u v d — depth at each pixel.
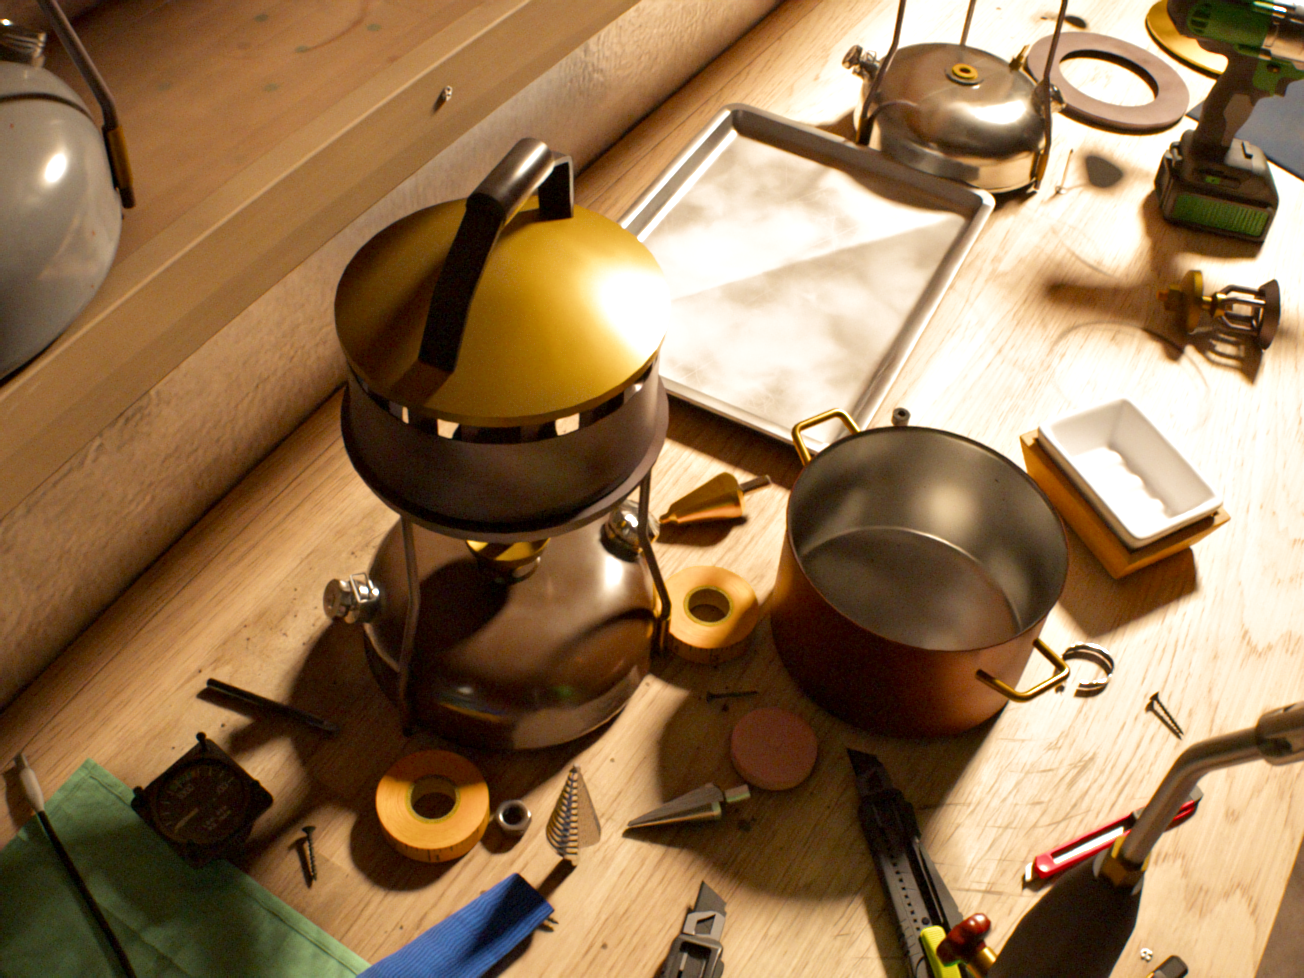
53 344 0.476
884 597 0.900
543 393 0.623
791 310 1.071
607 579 0.813
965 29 1.239
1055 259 1.140
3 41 0.486
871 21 1.377
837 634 0.783
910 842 0.775
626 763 0.815
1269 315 1.048
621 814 0.793
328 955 0.725
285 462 0.952
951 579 0.912
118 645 0.848
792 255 1.115
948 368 1.045
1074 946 0.426
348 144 0.571
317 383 0.974
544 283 0.643
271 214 0.548
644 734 0.828
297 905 0.744
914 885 0.761
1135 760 0.829
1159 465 0.942
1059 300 1.105
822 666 0.811
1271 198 1.146
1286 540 0.951
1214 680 0.870
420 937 0.717
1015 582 0.885
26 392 0.468
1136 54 1.357
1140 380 1.050
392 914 0.745
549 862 0.771
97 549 0.835
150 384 0.528
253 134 0.571
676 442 0.981
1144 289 1.122
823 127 1.244
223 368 0.872
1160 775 0.822
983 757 0.827
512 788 0.800
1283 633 0.897
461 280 0.615
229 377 0.881
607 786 0.804
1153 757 0.831
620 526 0.827
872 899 0.765
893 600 0.898
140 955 0.716
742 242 1.122
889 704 0.800
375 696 0.835
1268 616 0.906
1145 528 0.920
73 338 0.479
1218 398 1.042
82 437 0.505
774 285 1.089
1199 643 0.889
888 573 0.913
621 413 0.657
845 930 0.752
